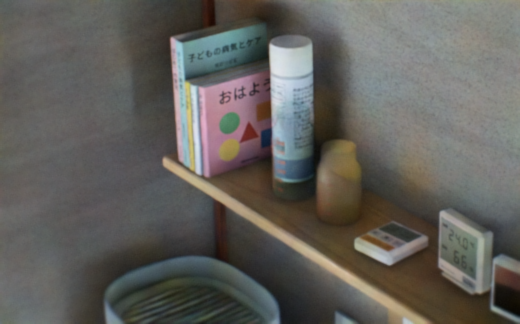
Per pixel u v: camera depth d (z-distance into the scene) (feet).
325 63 5.952
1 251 6.345
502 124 5.075
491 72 5.043
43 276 6.557
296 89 5.734
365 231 5.476
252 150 6.106
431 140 5.469
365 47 5.667
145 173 6.755
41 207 6.409
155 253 6.980
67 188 6.471
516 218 5.162
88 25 6.233
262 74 5.989
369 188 5.942
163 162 6.232
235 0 6.440
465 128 5.265
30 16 6.016
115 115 6.510
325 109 6.057
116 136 6.557
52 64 6.177
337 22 5.786
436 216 5.588
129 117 6.570
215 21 6.656
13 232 6.353
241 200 5.763
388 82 5.602
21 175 6.273
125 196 6.721
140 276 6.570
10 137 6.163
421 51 5.359
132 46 6.437
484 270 4.911
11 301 6.482
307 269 6.594
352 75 5.805
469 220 4.954
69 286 6.683
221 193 5.847
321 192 5.485
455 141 5.341
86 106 6.381
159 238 6.963
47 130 6.283
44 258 6.523
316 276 6.541
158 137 6.731
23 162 6.256
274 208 5.686
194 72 5.919
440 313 4.855
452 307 4.895
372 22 5.576
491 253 4.900
